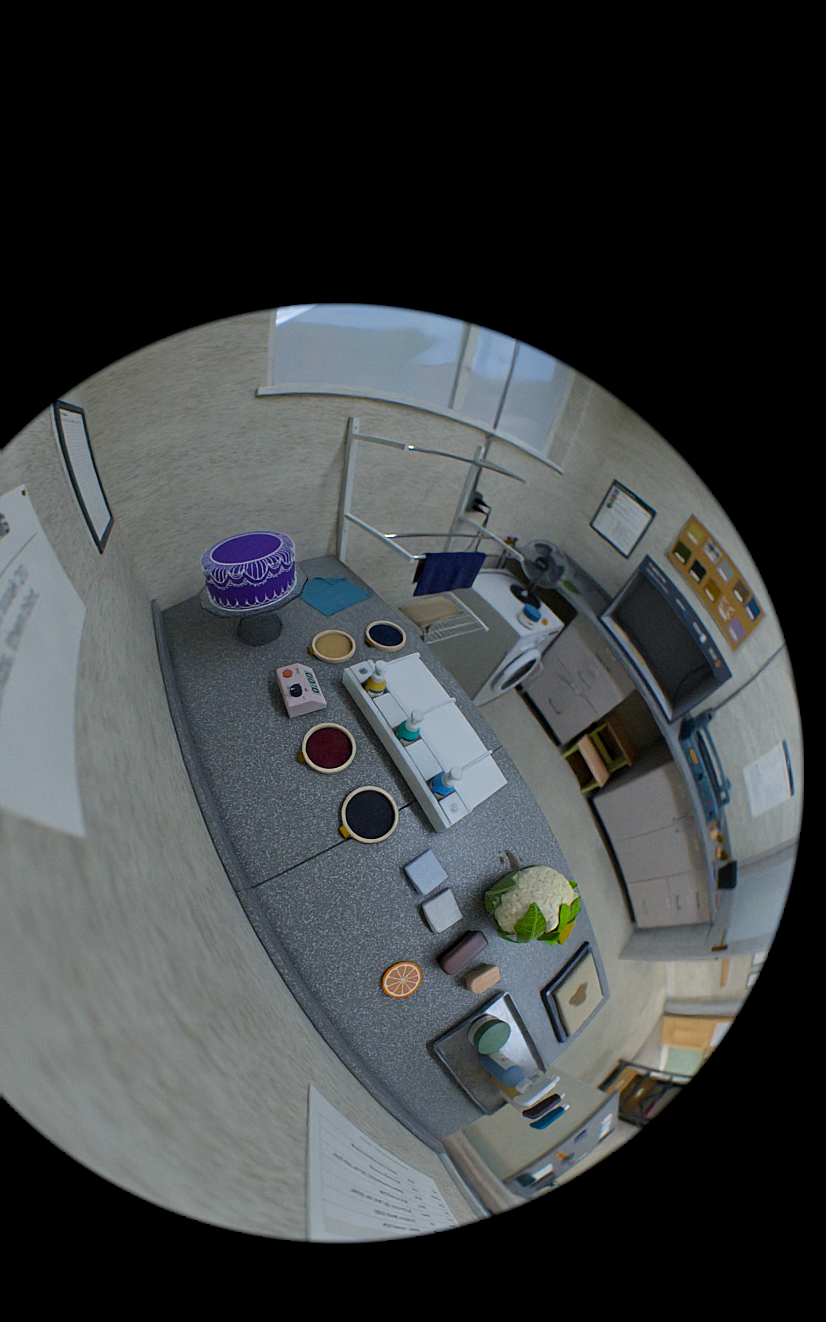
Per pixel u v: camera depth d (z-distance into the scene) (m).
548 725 1.756
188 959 0.200
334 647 0.706
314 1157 0.082
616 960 1.176
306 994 0.407
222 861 0.462
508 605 1.132
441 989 0.453
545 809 1.565
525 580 1.560
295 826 0.553
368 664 0.634
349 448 0.487
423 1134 0.252
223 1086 0.108
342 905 0.507
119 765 0.247
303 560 0.886
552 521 0.996
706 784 0.632
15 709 0.097
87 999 0.074
